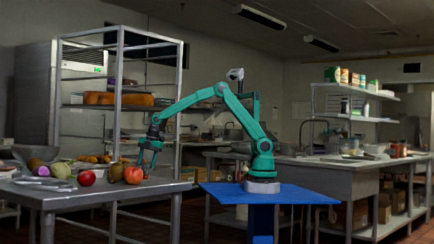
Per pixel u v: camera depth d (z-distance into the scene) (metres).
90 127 4.814
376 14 5.965
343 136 5.548
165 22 6.828
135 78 6.363
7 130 4.877
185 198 6.764
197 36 7.453
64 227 4.645
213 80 7.838
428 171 5.502
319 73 9.320
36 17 5.118
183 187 1.966
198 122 7.532
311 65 9.443
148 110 2.826
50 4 5.257
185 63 7.338
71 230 4.530
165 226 4.869
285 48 8.764
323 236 4.696
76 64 4.666
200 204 6.303
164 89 6.847
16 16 4.927
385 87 13.196
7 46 4.854
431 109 11.701
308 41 7.462
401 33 7.042
